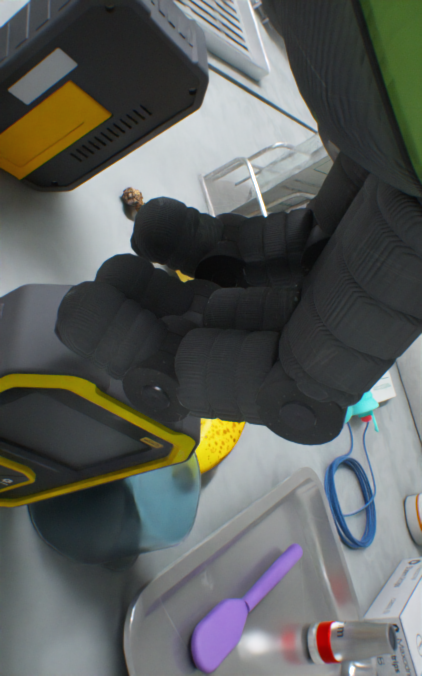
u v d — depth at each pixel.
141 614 0.284
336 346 0.088
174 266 0.138
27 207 0.326
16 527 0.265
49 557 0.275
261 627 0.393
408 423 0.799
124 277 0.124
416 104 0.055
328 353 0.089
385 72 0.054
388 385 0.736
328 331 0.088
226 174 0.504
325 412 0.098
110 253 0.375
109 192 0.392
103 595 0.294
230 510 0.404
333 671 0.454
